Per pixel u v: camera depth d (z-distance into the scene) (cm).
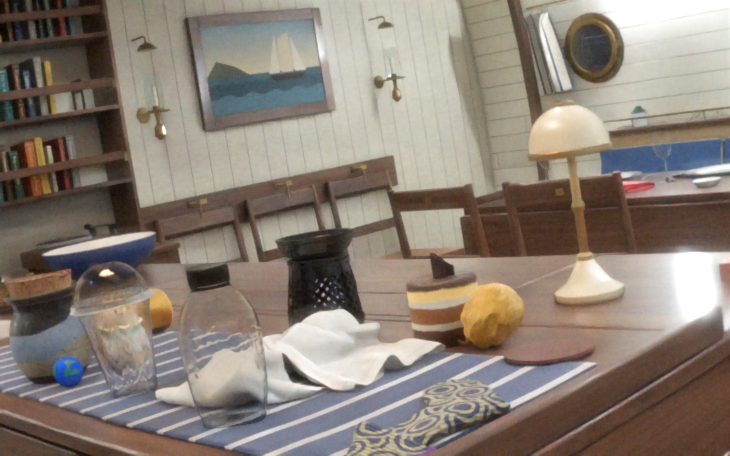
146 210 429.1
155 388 117.7
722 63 466.7
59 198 402.2
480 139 581.3
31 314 128.9
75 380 125.8
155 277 233.3
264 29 475.5
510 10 546.0
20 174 370.3
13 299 128.4
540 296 136.0
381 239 525.6
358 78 518.2
